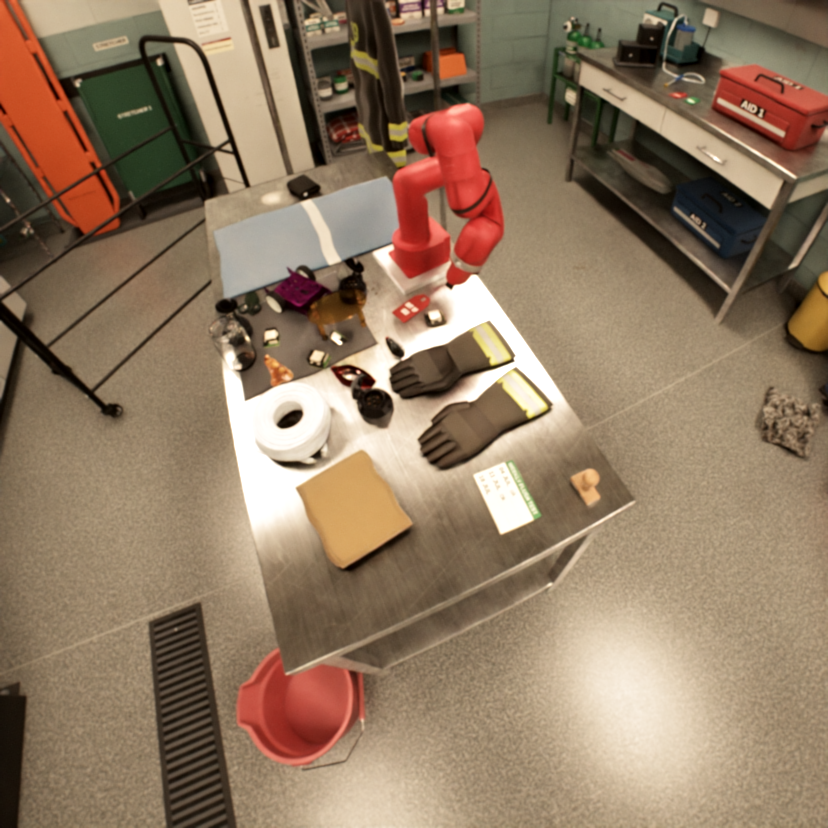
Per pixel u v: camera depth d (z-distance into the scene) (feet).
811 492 5.605
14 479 5.764
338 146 10.600
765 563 5.053
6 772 3.531
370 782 3.796
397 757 3.937
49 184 9.020
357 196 5.115
